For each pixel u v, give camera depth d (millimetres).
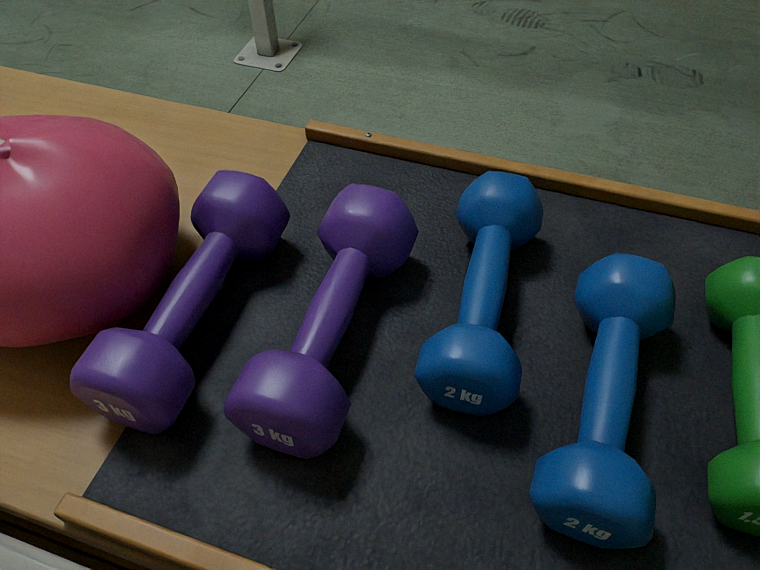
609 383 362
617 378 364
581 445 326
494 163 536
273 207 451
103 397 354
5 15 1866
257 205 438
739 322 402
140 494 367
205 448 385
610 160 1411
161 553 334
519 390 376
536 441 386
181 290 405
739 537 348
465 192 473
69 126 398
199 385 414
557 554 344
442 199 527
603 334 392
